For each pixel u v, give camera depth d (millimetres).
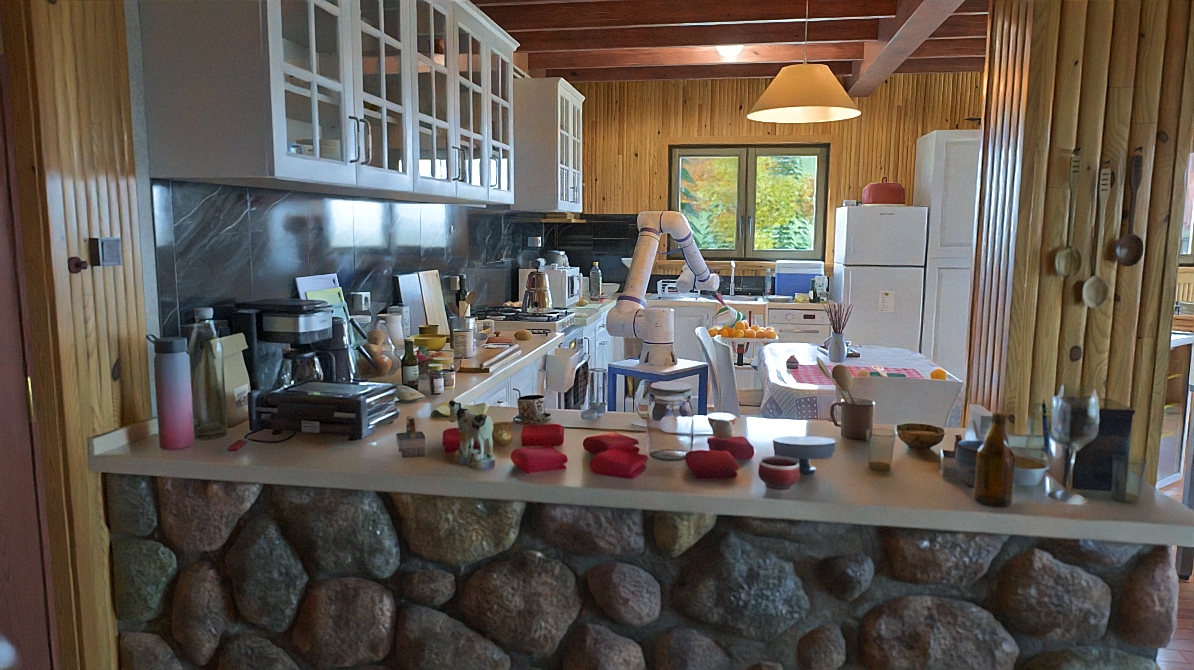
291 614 1825
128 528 1868
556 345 3845
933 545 1538
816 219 6223
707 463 1681
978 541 1525
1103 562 1491
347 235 2999
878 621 1584
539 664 1741
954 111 5908
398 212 3448
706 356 4278
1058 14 1822
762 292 6318
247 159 1936
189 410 1886
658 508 1598
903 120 5976
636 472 1683
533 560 1701
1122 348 1888
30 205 1678
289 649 1845
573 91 5411
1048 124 1855
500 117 3755
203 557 1857
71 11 1750
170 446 1863
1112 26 1810
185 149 1962
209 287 2218
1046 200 1878
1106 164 1844
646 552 1668
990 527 1489
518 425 2123
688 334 5887
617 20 4327
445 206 4009
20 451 1706
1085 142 1845
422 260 3730
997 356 2015
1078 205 1865
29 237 1688
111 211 1873
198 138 1952
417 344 3236
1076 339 1903
